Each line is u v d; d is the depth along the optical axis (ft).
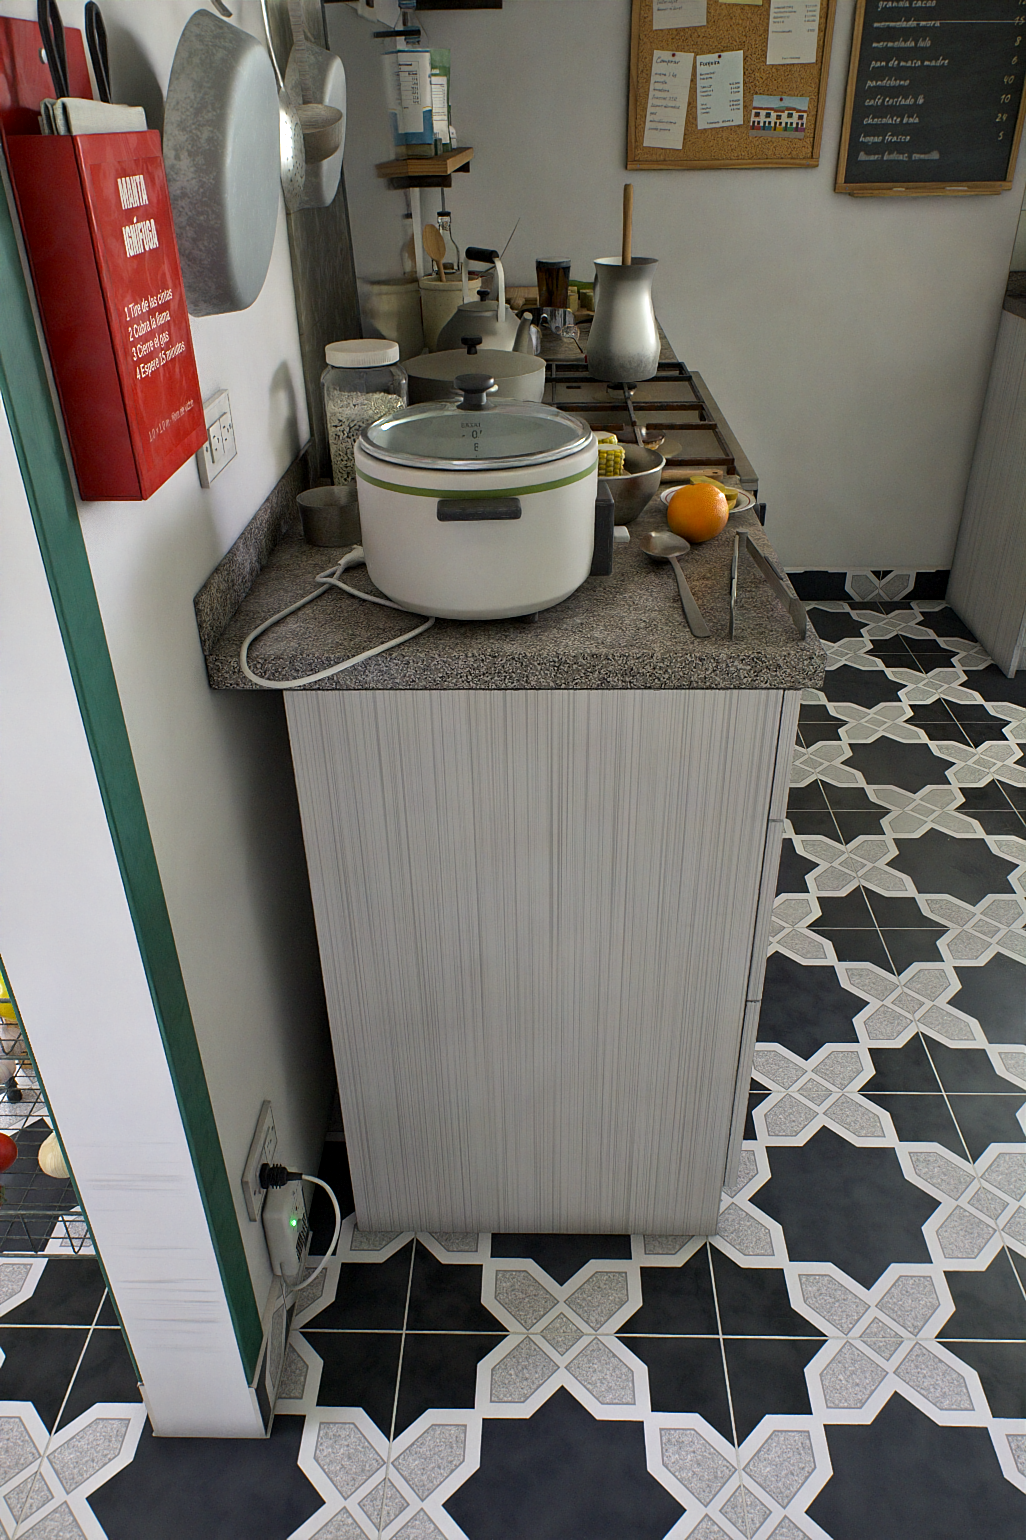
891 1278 4.847
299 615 3.860
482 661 3.574
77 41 2.608
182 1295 3.840
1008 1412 4.344
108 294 2.416
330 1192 4.160
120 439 2.573
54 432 2.471
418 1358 4.570
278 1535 4.010
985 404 10.346
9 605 2.512
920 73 9.032
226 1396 4.159
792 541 11.140
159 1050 3.229
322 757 3.780
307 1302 4.792
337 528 4.412
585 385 7.200
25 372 2.334
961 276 9.842
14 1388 4.488
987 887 7.241
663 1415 4.355
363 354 4.594
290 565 4.288
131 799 2.926
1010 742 8.868
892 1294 4.782
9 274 2.265
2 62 2.250
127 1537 4.012
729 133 9.286
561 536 3.600
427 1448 4.262
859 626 10.875
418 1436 4.301
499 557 3.528
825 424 10.537
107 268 2.410
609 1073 4.525
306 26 4.125
